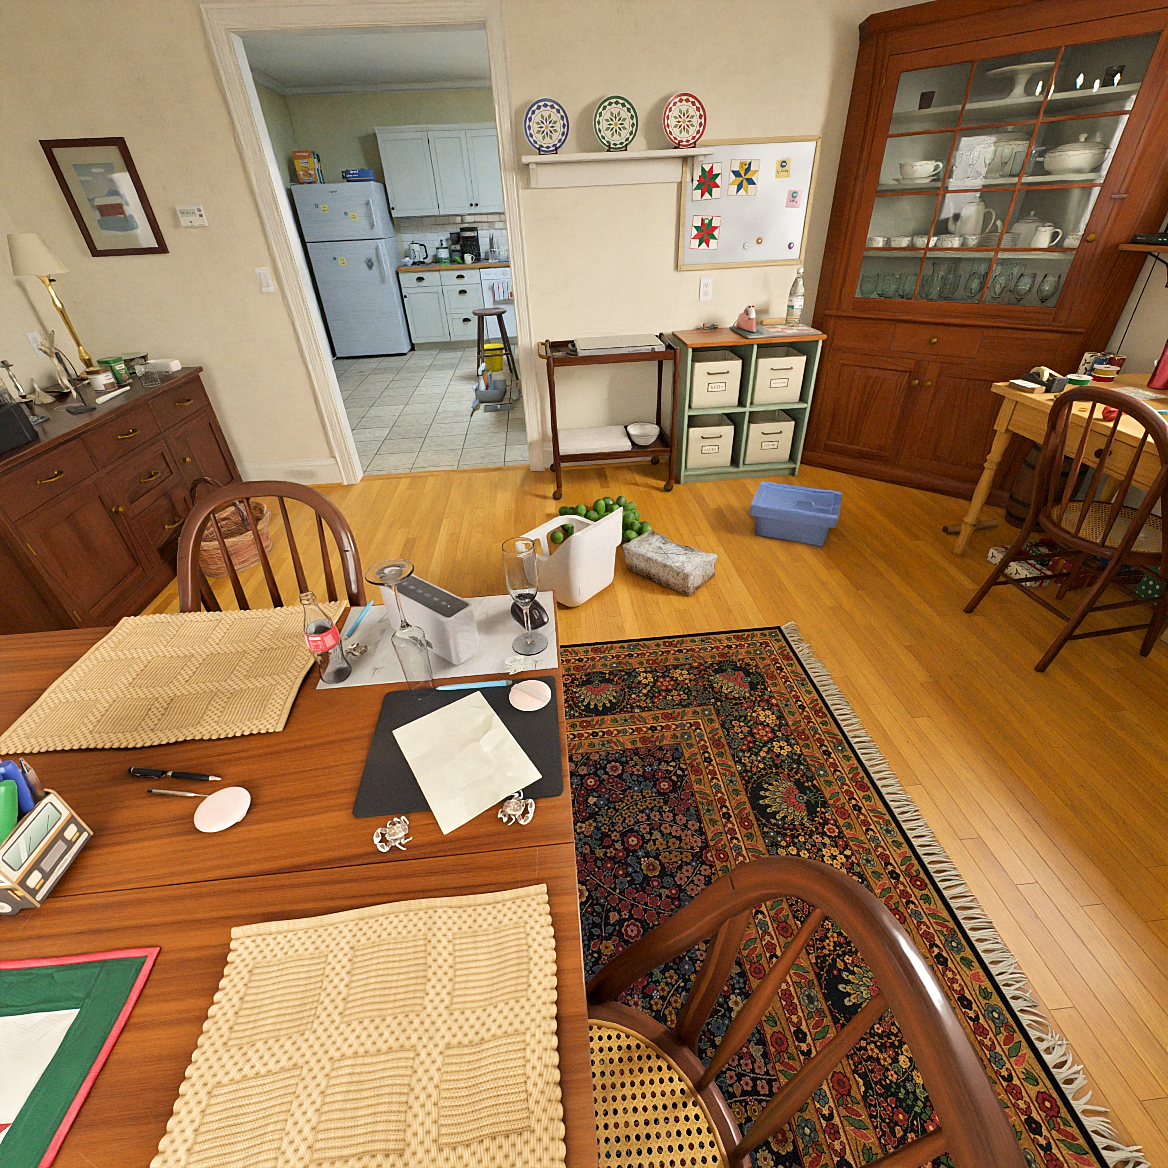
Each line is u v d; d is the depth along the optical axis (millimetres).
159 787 807
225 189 2711
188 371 2921
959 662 2008
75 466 2190
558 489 3214
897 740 1733
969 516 2491
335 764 828
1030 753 1674
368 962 602
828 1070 509
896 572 2498
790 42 2594
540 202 2850
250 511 1293
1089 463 1913
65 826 700
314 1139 489
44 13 2340
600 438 3272
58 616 2109
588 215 2899
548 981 579
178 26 2394
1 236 2647
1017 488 2727
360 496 3412
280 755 846
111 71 2452
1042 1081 1056
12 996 590
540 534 2467
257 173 2679
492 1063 527
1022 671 1958
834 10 2547
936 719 1796
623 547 2550
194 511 1270
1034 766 1636
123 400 2480
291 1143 487
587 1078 518
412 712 903
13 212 2690
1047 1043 1101
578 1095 508
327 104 6051
